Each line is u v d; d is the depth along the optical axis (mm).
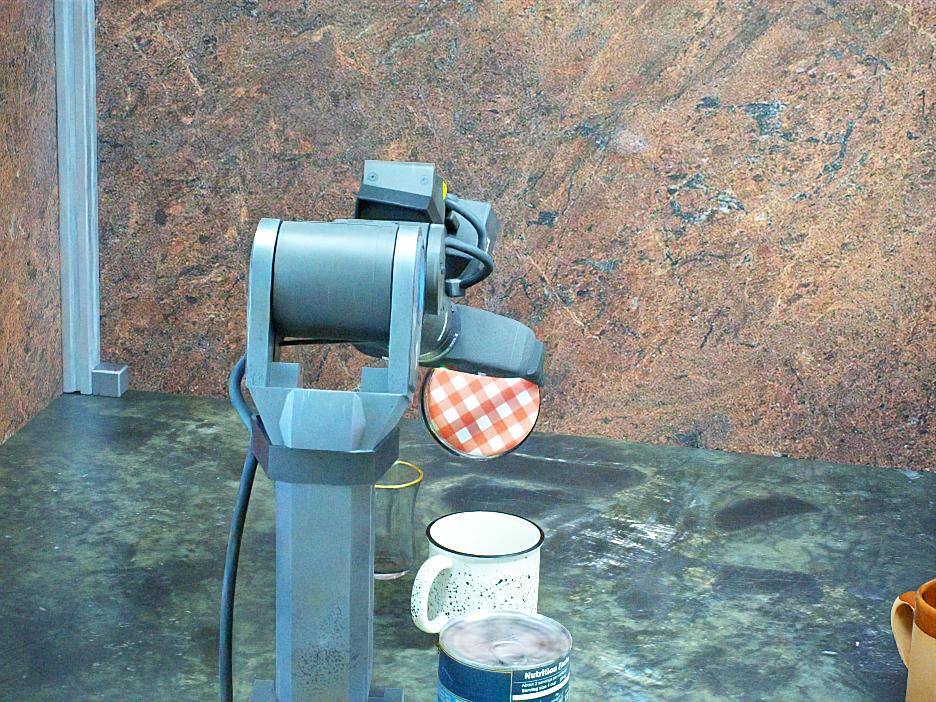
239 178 2084
